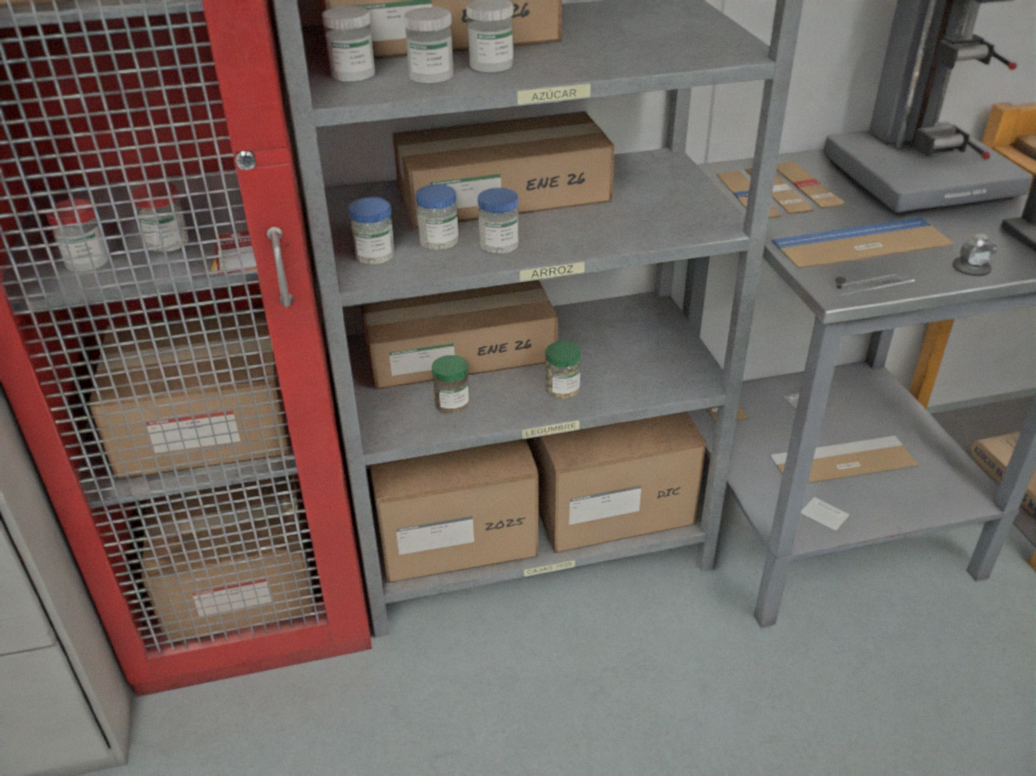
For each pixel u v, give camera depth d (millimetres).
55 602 1546
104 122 1667
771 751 1810
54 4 1158
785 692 1912
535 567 2027
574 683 1936
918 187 1777
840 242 1714
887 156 1888
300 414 1589
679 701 1899
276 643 1901
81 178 1714
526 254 1623
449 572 2017
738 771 1779
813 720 1861
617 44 1556
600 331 2044
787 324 2327
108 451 1558
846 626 2038
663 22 1644
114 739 1759
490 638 2028
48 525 1572
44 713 1646
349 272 1586
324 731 1859
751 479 2089
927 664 1959
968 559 2182
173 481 1692
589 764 1795
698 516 2135
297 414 1588
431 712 1889
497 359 1918
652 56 1507
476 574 2011
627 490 1995
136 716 1892
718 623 2050
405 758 1811
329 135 1788
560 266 1600
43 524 1548
